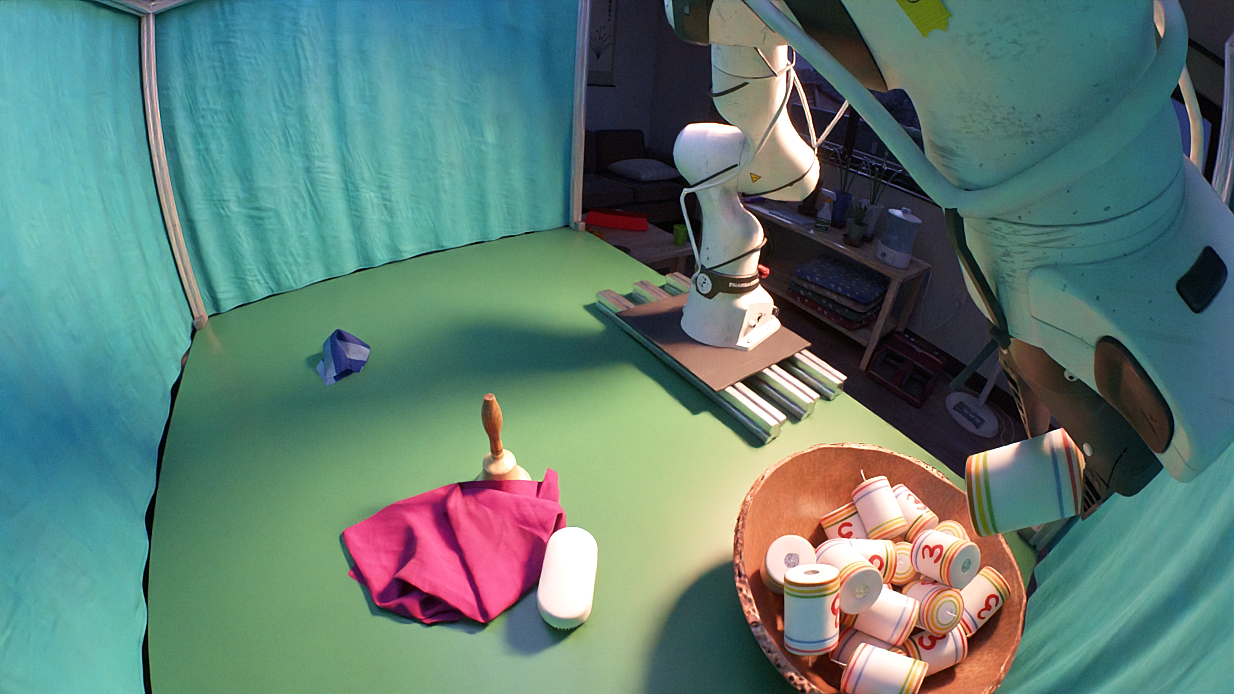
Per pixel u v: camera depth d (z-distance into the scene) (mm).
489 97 1130
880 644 353
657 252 2032
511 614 461
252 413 666
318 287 1070
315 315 952
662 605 485
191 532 449
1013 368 171
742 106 579
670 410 772
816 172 666
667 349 839
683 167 740
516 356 870
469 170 1221
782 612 440
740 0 376
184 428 604
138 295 575
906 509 475
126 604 289
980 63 58
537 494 602
